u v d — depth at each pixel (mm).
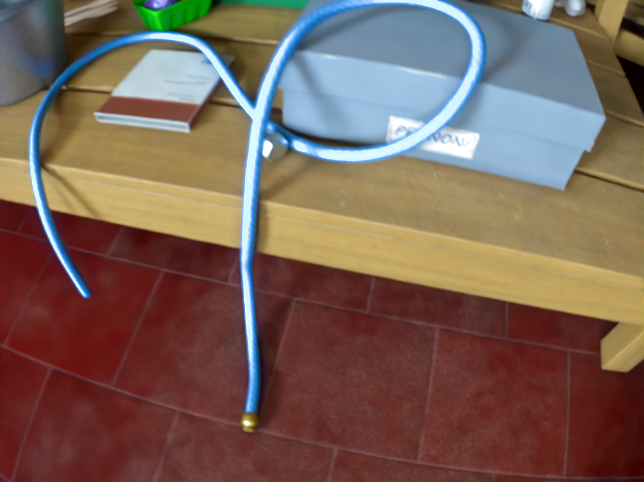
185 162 502
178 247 740
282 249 532
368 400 615
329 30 468
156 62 596
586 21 820
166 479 534
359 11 500
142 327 655
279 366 636
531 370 649
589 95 438
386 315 691
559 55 482
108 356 625
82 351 625
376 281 724
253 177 448
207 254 735
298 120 515
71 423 561
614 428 594
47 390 584
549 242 466
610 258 459
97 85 585
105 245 733
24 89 552
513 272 483
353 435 586
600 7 817
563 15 817
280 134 516
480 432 594
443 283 523
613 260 457
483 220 477
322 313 687
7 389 574
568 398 623
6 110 557
